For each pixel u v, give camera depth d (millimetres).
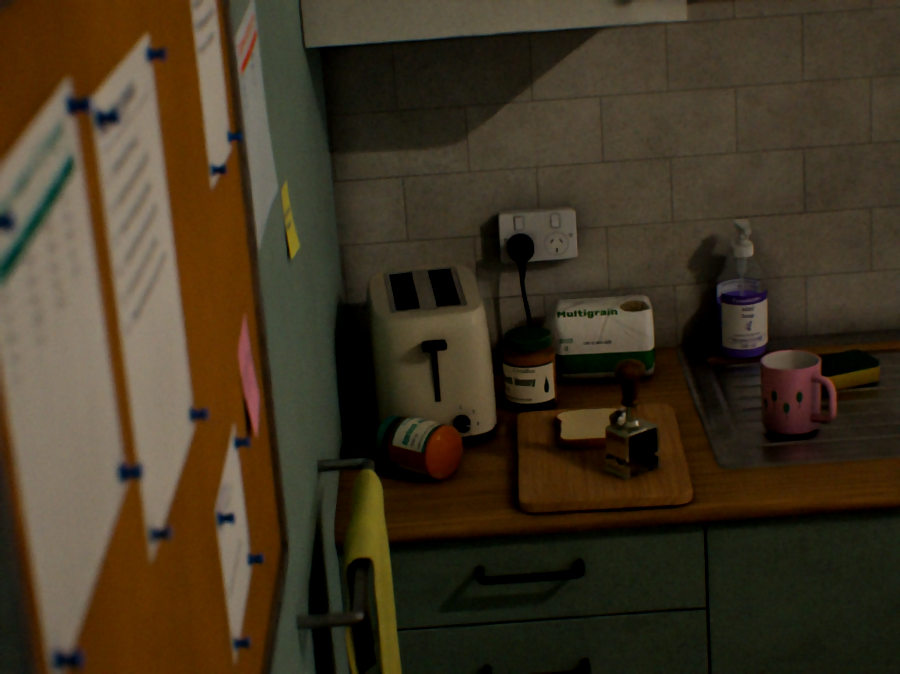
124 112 1061
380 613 2100
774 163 2945
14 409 761
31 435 785
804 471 2549
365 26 2542
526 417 2754
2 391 747
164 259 1159
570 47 2881
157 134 1174
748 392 2843
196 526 1223
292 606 1898
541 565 2524
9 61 799
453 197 2951
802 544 2522
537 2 2537
